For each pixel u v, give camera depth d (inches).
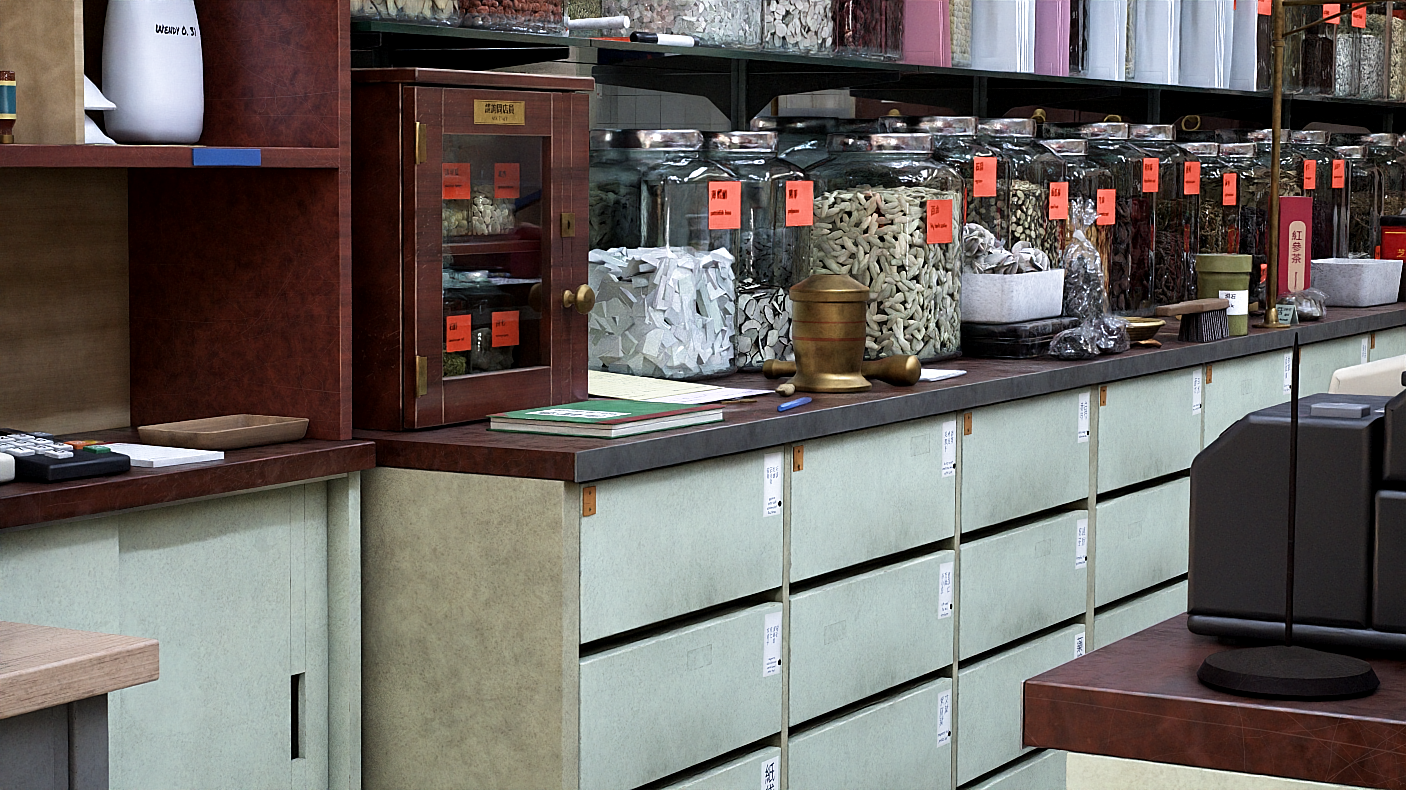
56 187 110.08
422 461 109.37
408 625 110.31
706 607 116.89
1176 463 169.42
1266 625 53.23
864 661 130.98
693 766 119.78
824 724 128.80
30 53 96.89
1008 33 165.41
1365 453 52.10
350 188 109.07
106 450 97.80
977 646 143.08
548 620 106.96
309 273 109.50
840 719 129.98
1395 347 213.58
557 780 107.30
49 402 110.34
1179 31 197.30
